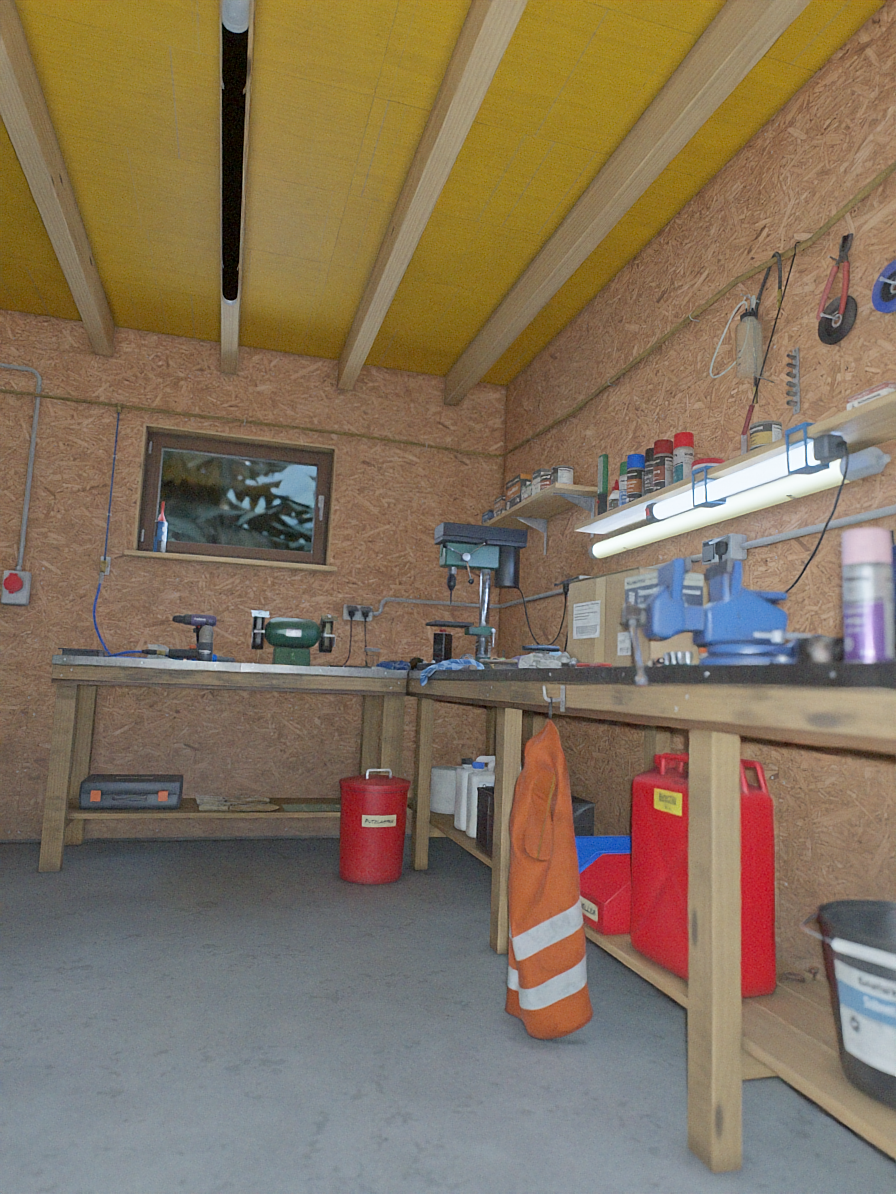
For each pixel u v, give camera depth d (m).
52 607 3.774
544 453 3.932
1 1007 1.880
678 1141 1.435
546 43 2.127
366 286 3.466
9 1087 1.525
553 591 3.637
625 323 3.188
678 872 1.682
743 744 2.282
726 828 1.416
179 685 3.330
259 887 3.040
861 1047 1.198
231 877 3.173
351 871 3.171
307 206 2.907
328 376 4.281
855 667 1.060
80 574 3.825
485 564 3.473
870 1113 1.146
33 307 3.816
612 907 1.941
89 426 3.908
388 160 2.632
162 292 3.612
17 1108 1.454
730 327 2.492
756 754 2.224
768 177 2.361
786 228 2.263
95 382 3.938
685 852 1.668
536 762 1.917
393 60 2.207
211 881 3.099
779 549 2.192
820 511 2.050
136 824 3.778
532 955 1.817
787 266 2.247
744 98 2.294
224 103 2.098
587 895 2.022
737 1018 1.383
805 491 2.040
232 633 3.996
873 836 1.811
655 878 1.756
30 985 2.017
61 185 2.693
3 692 3.677
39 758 3.691
